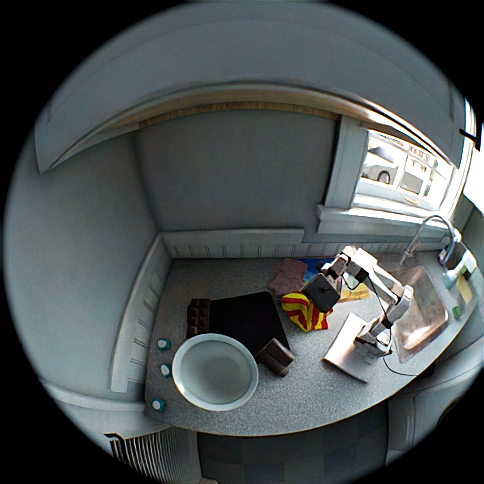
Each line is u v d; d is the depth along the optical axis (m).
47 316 0.070
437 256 0.654
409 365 0.270
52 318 0.081
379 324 0.260
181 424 0.200
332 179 0.411
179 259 0.629
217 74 0.059
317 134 0.341
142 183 0.402
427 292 0.535
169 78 0.054
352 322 0.424
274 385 0.318
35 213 0.060
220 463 0.320
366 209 0.495
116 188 0.286
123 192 0.317
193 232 0.536
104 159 0.216
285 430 0.211
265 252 0.626
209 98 0.200
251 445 0.504
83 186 0.174
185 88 0.074
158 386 0.275
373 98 0.062
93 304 0.203
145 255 0.446
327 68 0.053
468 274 0.435
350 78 0.055
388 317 0.236
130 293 0.346
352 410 0.223
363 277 0.263
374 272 0.271
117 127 0.194
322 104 0.210
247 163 0.401
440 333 0.299
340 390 0.283
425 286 0.559
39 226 0.073
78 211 0.172
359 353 0.345
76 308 0.151
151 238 0.485
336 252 0.649
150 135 0.307
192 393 0.223
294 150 0.376
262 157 0.390
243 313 0.476
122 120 0.155
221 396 0.265
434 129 0.057
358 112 0.181
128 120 0.180
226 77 0.064
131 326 0.311
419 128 0.066
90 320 0.182
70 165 0.121
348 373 0.316
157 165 0.373
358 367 0.313
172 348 0.374
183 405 0.249
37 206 0.063
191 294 0.517
